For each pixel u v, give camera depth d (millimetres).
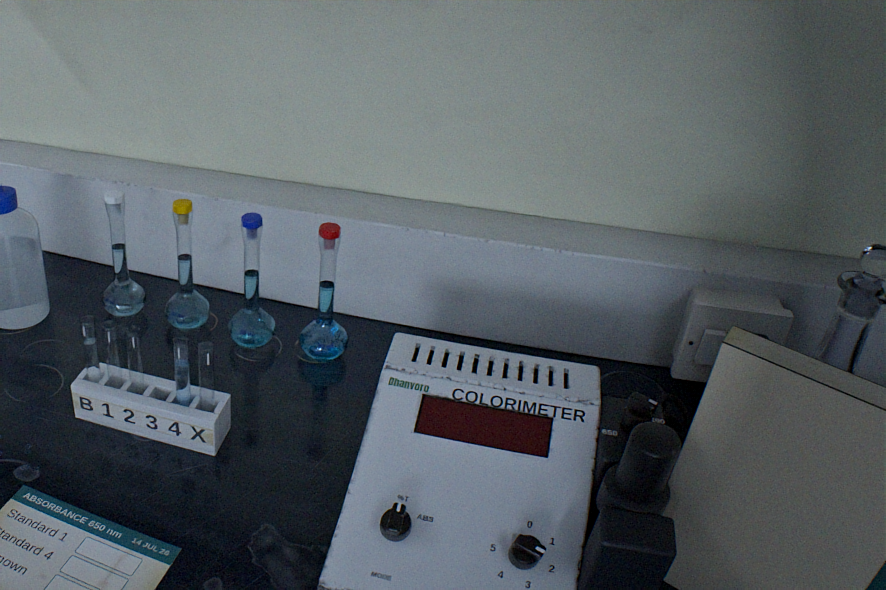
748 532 379
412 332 762
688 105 633
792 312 580
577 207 717
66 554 520
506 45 695
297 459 606
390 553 457
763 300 581
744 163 623
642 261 637
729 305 576
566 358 694
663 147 657
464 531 454
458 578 433
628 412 462
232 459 611
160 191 848
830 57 555
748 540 380
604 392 624
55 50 931
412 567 446
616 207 698
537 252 680
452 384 534
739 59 596
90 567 508
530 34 681
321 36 776
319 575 492
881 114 547
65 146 979
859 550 321
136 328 799
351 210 774
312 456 608
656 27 624
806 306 572
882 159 557
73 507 565
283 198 809
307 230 783
